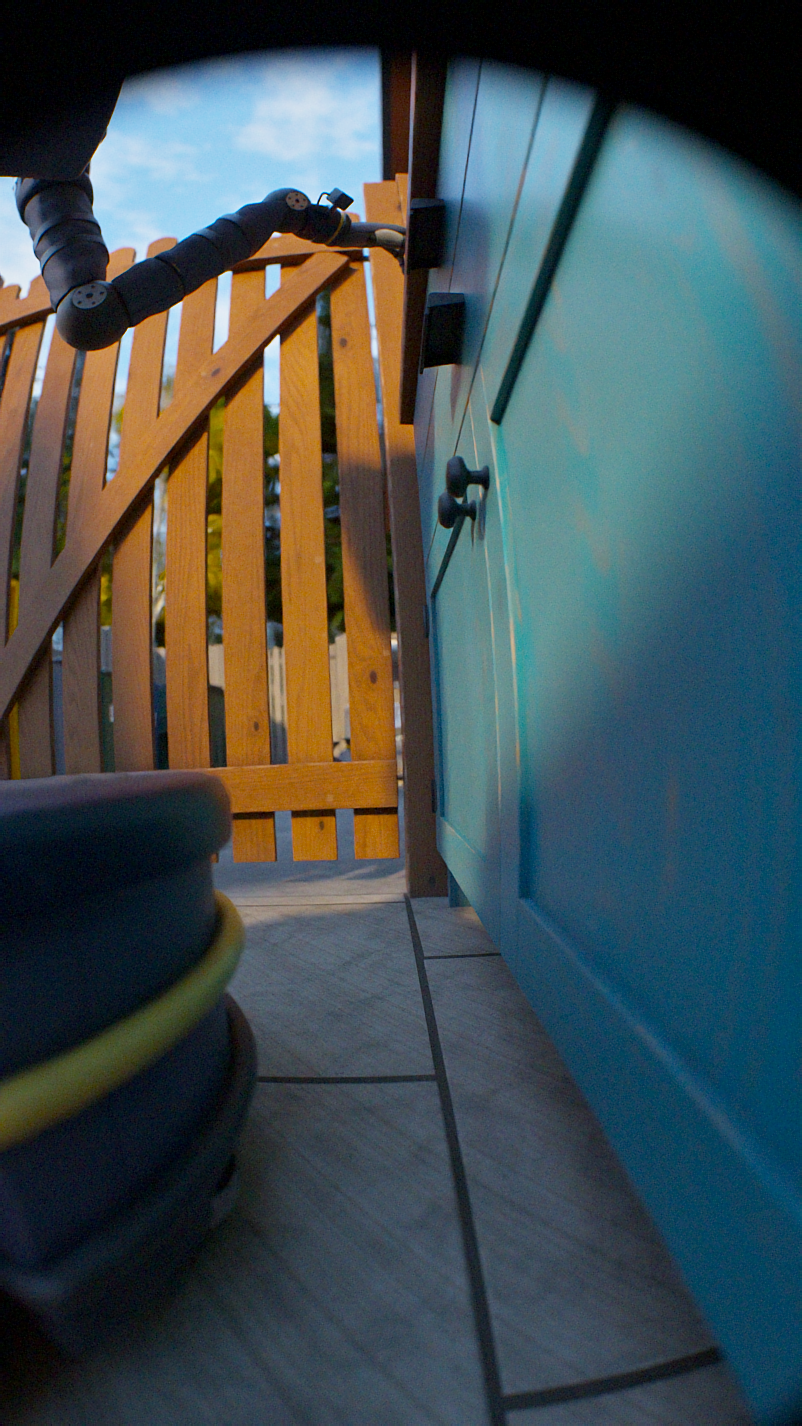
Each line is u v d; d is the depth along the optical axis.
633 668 0.212
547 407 0.260
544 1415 0.148
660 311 0.128
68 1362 0.174
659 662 0.188
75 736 1.131
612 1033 0.221
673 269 0.111
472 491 0.465
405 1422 0.155
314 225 0.516
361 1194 0.320
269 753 1.116
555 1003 0.308
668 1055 0.173
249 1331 0.210
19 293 1.021
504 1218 0.286
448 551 0.680
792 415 0.089
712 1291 0.111
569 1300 0.214
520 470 0.334
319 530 1.065
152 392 1.042
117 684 1.115
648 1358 0.165
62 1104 0.148
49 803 0.161
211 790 0.265
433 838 1.072
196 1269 0.252
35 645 1.083
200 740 1.119
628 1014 0.208
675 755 0.183
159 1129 0.210
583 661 0.269
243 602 1.087
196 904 0.267
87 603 1.100
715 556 0.140
